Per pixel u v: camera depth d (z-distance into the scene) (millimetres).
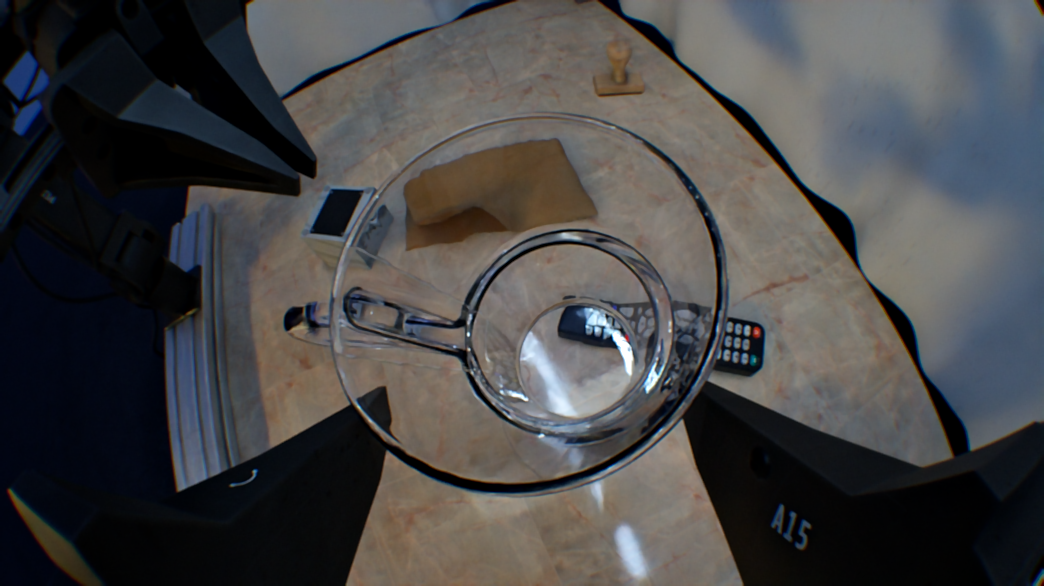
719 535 306
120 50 69
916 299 323
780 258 401
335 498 72
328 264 478
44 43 63
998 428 217
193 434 375
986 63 125
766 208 428
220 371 432
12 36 57
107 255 305
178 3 82
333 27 608
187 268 478
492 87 572
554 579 315
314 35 612
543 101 543
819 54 314
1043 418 139
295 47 618
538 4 664
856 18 244
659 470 341
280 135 105
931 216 258
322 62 667
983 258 216
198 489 52
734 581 285
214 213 547
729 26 419
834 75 310
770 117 446
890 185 311
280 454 66
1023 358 177
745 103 484
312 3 555
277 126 103
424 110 573
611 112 518
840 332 357
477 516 348
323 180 548
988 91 137
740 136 475
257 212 549
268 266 502
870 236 355
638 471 343
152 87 82
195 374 411
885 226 323
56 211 245
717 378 365
